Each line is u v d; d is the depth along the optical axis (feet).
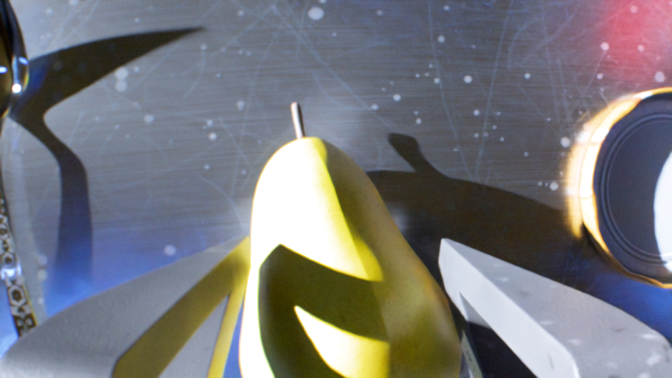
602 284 0.710
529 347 0.307
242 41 0.502
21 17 0.393
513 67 0.620
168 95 0.480
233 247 0.373
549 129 0.649
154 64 0.469
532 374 0.395
